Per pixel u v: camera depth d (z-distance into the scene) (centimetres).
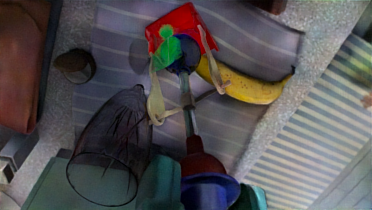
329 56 41.2
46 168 40.4
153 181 11.1
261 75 43.3
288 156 165.9
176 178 11.4
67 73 43.4
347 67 136.2
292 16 38.6
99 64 43.5
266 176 174.4
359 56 132.8
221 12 38.9
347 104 146.8
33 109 43.6
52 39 40.7
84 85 45.5
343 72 137.7
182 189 12.2
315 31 39.5
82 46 42.3
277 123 47.6
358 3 36.8
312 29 39.3
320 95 145.0
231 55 42.0
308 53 41.2
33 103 42.9
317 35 39.7
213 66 17.8
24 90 40.1
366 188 180.0
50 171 39.5
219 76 18.2
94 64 42.5
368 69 135.9
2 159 42.0
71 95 46.7
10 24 36.0
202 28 22.0
